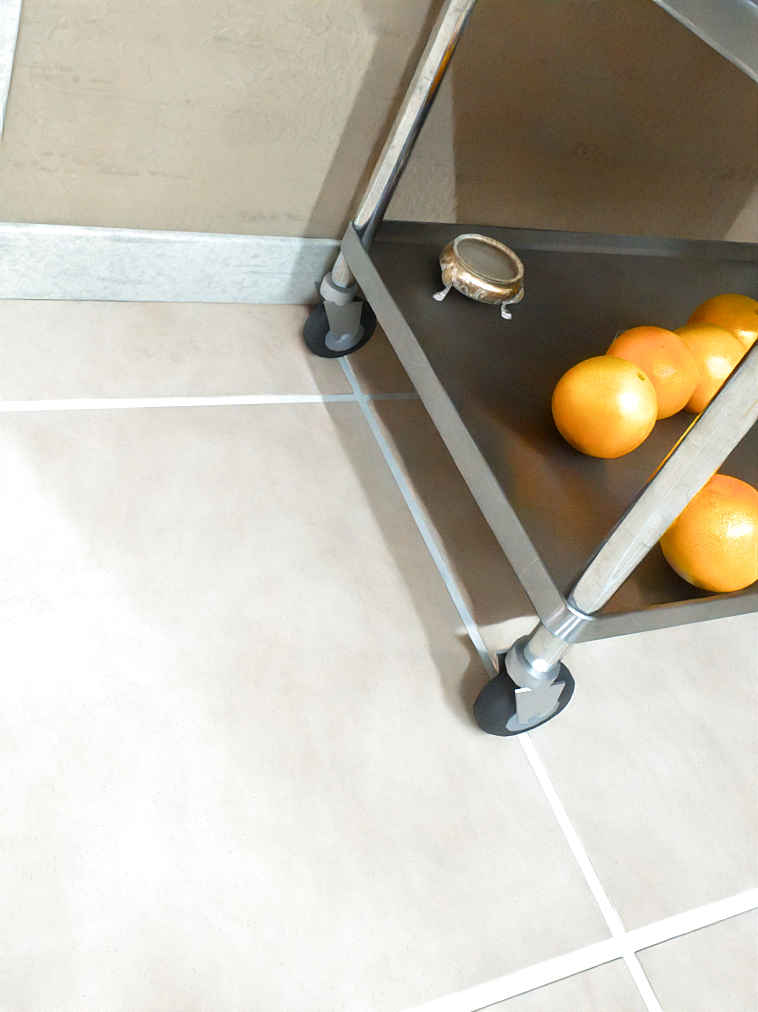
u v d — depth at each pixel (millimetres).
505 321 876
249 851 591
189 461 822
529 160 1030
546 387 816
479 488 692
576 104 1000
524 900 619
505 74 944
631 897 642
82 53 787
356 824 624
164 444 828
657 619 638
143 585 714
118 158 862
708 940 635
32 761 594
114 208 895
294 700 679
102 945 530
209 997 526
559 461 745
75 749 607
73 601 686
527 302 913
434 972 570
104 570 714
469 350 824
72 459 785
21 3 730
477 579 816
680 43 992
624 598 654
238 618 717
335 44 859
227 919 559
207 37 814
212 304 997
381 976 560
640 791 706
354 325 952
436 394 747
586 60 966
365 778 650
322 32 847
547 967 593
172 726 638
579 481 734
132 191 890
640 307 971
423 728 692
